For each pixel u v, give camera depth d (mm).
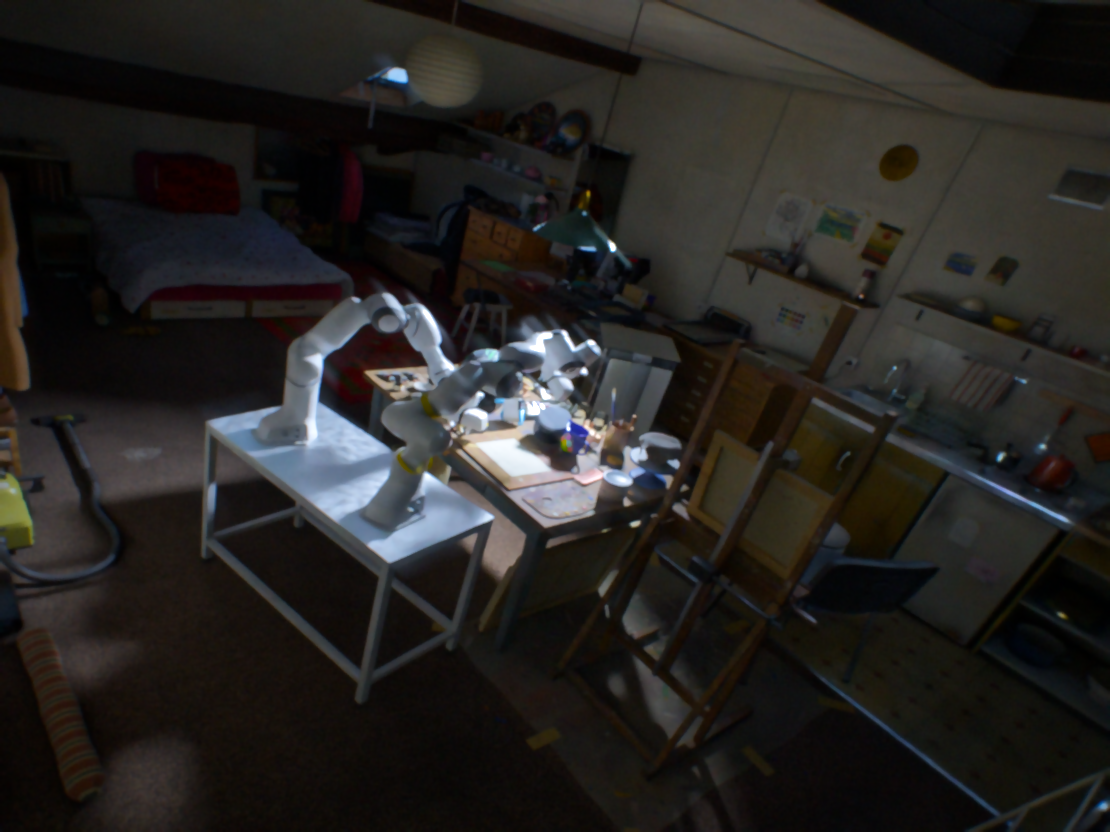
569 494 2612
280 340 5035
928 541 3534
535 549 2518
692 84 4829
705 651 3073
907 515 3599
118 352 4349
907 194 3920
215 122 6146
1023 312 3596
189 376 4275
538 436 2947
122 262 4812
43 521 2897
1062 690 3267
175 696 2309
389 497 2244
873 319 4149
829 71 3123
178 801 2014
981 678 3330
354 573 3030
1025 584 3553
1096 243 3344
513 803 2231
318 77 5298
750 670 2917
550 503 2527
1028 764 2893
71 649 2384
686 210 5018
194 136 6111
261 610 2724
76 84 4835
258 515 3236
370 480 2461
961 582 3447
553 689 2690
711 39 3011
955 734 2952
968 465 3415
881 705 3010
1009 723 3090
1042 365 3569
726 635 3202
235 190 6178
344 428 2745
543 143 5635
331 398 4426
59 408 3659
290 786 2122
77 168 5752
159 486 3265
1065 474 3273
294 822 2030
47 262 5200
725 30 2631
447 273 6416
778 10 1974
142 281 4640
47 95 5402
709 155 4813
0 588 2444
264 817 2024
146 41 4589
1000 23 2145
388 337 5549
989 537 3324
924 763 2770
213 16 4255
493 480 2592
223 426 2564
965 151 3674
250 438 2532
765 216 4574
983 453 3514
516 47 4850
